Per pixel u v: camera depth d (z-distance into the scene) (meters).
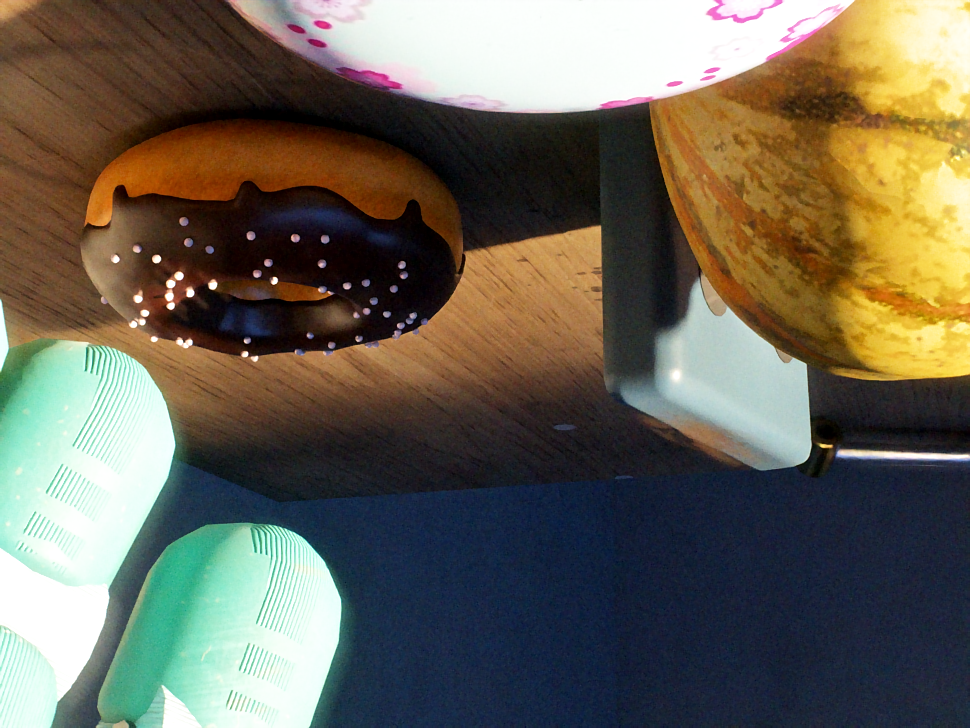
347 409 0.659
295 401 0.646
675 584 1.527
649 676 1.509
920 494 1.470
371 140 0.383
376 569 0.983
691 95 0.266
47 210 0.444
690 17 0.173
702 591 1.515
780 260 0.265
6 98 0.375
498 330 0.551
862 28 0.242
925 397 0.634
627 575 1.546
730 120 0.258
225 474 0.785
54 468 0.120
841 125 0.246
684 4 0.170
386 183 0.376
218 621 0.126
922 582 1.446
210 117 0.385
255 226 0.366
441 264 0.392
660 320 0.332
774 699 1.462
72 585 0.121
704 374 0.340
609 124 0.353
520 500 1.282
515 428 0.689
